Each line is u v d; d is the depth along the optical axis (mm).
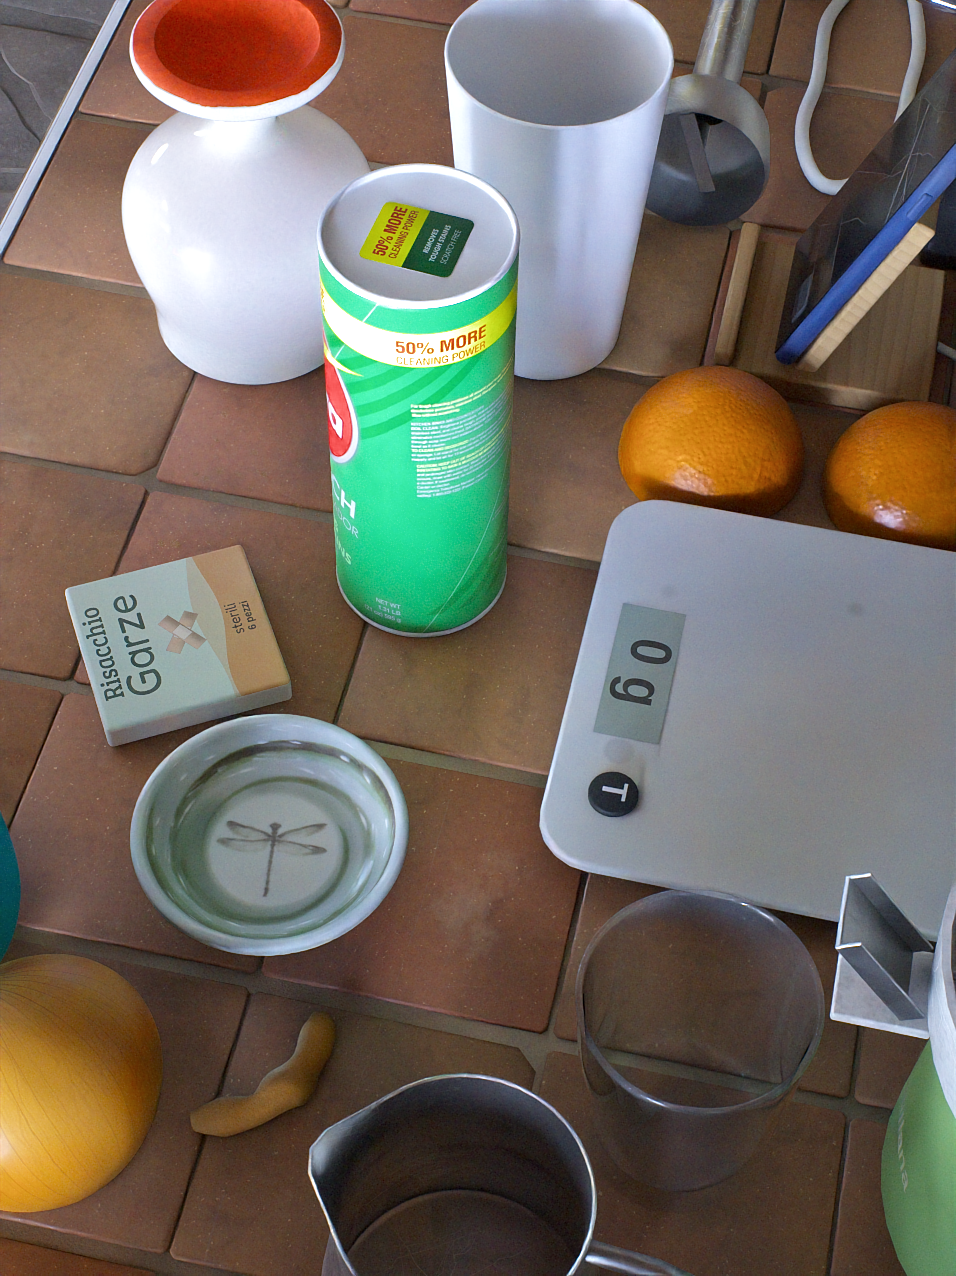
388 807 775
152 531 873
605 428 909
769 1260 699
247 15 851
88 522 874
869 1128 726
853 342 923
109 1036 669
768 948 766
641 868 763
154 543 869
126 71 1037
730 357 908
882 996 604
